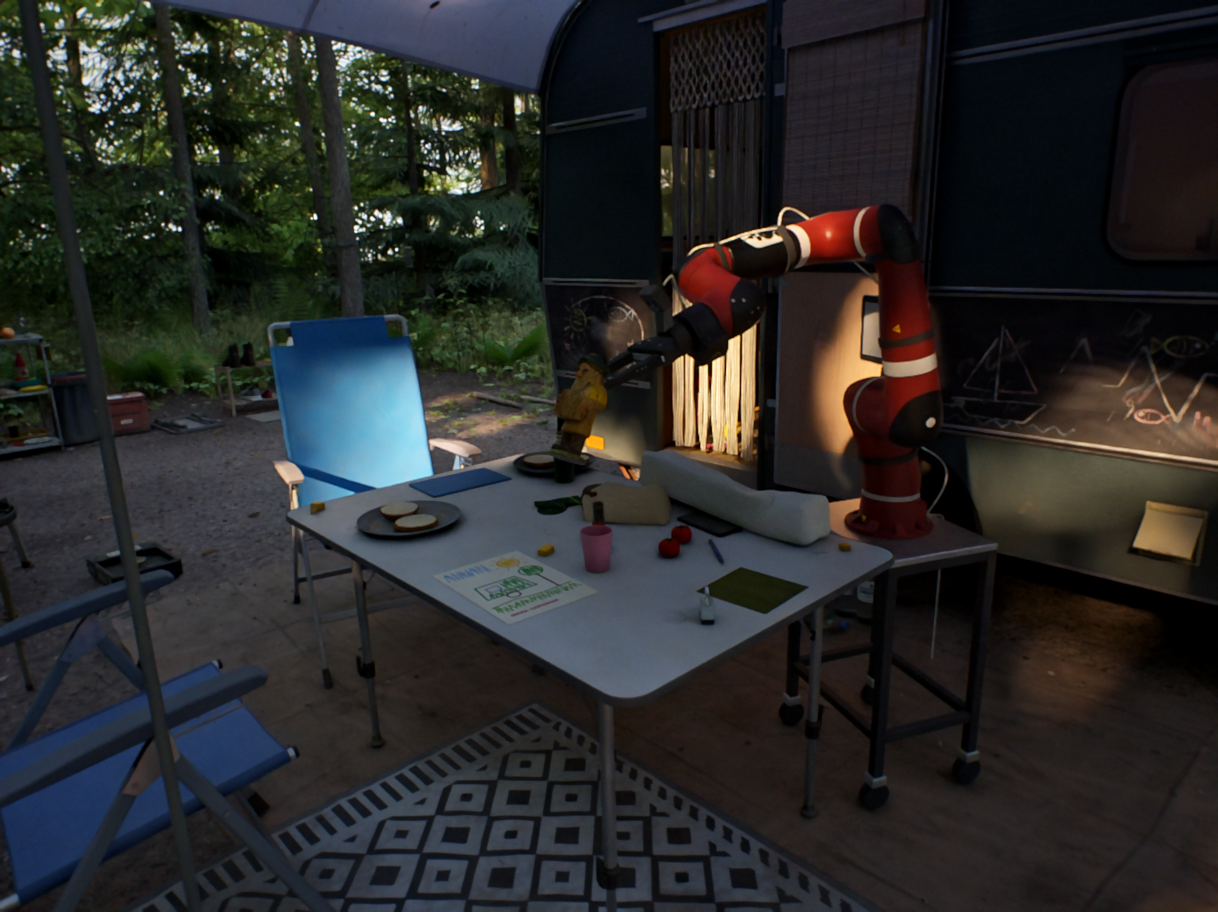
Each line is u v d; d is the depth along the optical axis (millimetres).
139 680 1776
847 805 1981
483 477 2362
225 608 3176
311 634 2939
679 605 1520
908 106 2483
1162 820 1896
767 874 1767
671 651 1352
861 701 2420
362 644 2188
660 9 3190
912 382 1666
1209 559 2242
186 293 10726
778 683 2530
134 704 1707
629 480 2312
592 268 3750
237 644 2879
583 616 1487
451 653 2778
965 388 2633
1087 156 2259
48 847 1354
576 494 2199
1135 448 2318
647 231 3467
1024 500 2570
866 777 1954
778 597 1539
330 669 2694
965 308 2582
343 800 2041
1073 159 2285
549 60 3650
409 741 2289
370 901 1724
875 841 1861
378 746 2263
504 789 2068
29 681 2607
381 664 2714
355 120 14405
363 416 3117
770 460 3247
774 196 2994
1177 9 2052
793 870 1774
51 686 1664
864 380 1866
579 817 1960
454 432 6037
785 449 3105
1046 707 2358
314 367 3045
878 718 1895
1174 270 2168
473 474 2395
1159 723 2266
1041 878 1736
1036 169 2357
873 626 2339
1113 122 2199
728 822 1931
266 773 1462
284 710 2461
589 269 3766
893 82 2503
